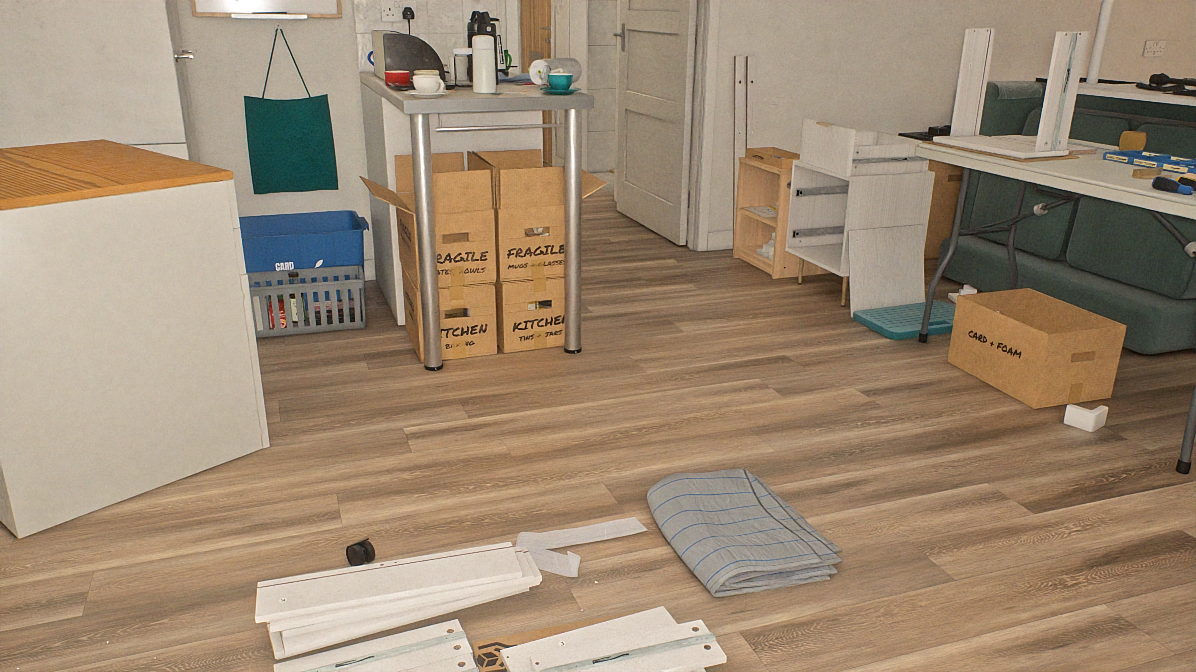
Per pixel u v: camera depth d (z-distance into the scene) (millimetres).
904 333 3483
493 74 3030
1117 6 5102
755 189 4494
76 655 1792
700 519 2169
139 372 2283
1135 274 3470
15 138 3019
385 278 3811
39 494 2176
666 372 3163
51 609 1924
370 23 3816
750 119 4505
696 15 4558
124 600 1952
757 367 3214
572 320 3282
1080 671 1775
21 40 2939
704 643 1779
